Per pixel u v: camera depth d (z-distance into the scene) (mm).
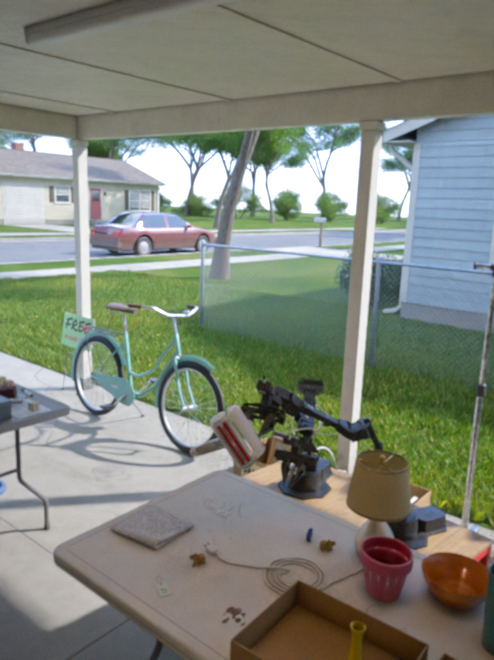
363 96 3302
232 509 2019
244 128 3868
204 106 4062
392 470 1657
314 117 3521
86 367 5477
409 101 3139
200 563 1714
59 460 4023
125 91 3765
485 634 1420
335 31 2305
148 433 4539
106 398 5295
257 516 1980
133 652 2355
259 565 1715
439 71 2911
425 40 2388
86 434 4478
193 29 2350
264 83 3342
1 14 2268
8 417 2745
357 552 1753
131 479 3788
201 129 4109
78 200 5139
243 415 1820
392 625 1493
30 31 2402
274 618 1459
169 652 2362
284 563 1720
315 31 2315
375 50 2562
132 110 4534
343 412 3681
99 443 4323
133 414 4927
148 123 4441
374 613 1534
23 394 3041
